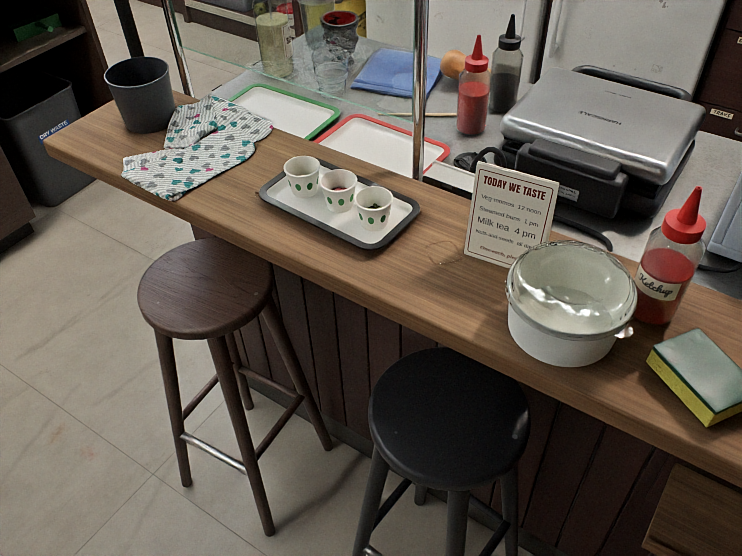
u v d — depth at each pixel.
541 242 0.857
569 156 1.086
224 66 3.437
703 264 1.042
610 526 1.347
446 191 1.030
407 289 0.883
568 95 1.194
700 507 1.018
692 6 2.106
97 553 1.655
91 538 1.682
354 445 1.825
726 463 0.697
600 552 1.431
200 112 1.206
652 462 1.150
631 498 1.248
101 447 1.867
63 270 2.384
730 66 2.190
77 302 2.270
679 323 0.828
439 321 0.842
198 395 1.633
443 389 1.110
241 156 1.102
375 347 1.439
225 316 1.236
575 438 1.233
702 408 0.715
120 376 2.041
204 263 1.343
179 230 2.523
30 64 2.774
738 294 0.995
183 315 1.242
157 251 2.442
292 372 1.553
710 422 0.711
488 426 1.056
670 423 0.728
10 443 1.885
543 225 0.842
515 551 1.500
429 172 1.072
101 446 1.870
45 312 2.241
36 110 2.399
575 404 0.778
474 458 1.016
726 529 0.994
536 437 1.302
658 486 1.157
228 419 1.921
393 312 0.874
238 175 1.074
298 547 1.651
